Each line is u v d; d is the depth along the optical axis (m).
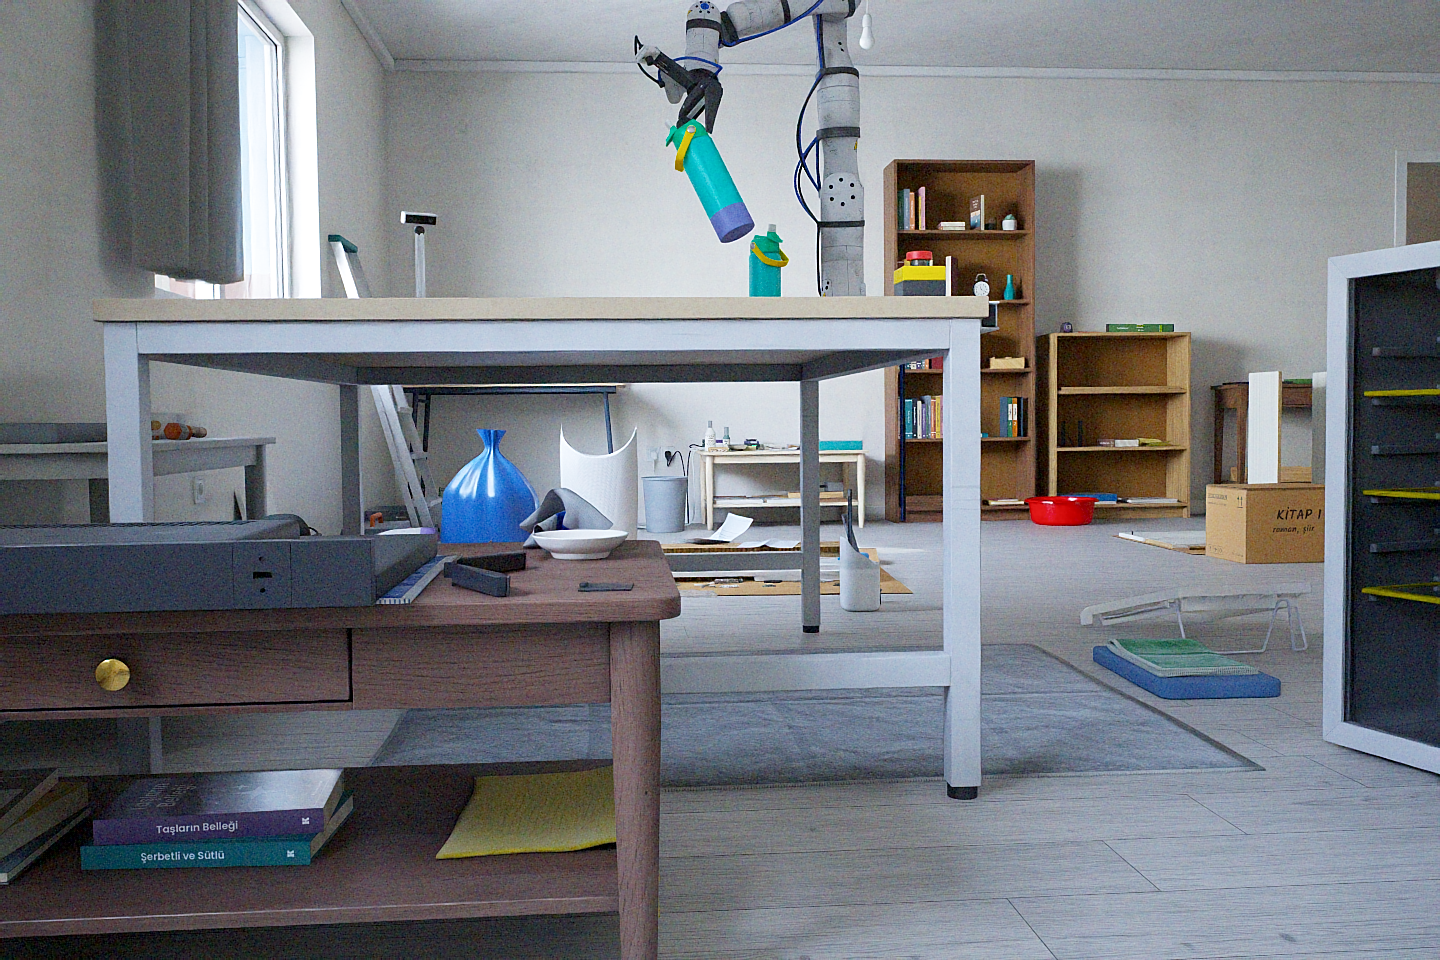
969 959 1.382
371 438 6.515
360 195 6.324
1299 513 5.021
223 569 1.129
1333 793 1.972
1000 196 7.394
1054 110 7.415
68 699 1.195
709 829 1.832
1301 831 1.794
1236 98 7.504
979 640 1.950
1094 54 7.102
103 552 1.120
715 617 3.804
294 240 5.401
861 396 7.398
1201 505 7.591
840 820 1.866
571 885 1.285
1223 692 2.634
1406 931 1.444
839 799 1.969
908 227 7.112
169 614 1.166
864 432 7.410
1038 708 2.552
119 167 3.219
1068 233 7.456
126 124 3.270
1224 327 7.564
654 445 7.310
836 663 1.933
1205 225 7.524
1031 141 7.412
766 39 6.755
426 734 2.394
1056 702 2.604
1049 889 1.584
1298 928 1.456
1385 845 1.732
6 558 1.113
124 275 3.241
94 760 2.249
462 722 2.487
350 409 3.377
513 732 2.402
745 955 1.399
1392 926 1.459
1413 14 6.452
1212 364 7.568
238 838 1.366
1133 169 7.471
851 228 2.708
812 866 1.675
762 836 1.798
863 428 7.408
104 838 1.349
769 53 7.013
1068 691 2.707
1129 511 7.314
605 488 5.452
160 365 3.490
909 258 2.005
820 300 1.895
